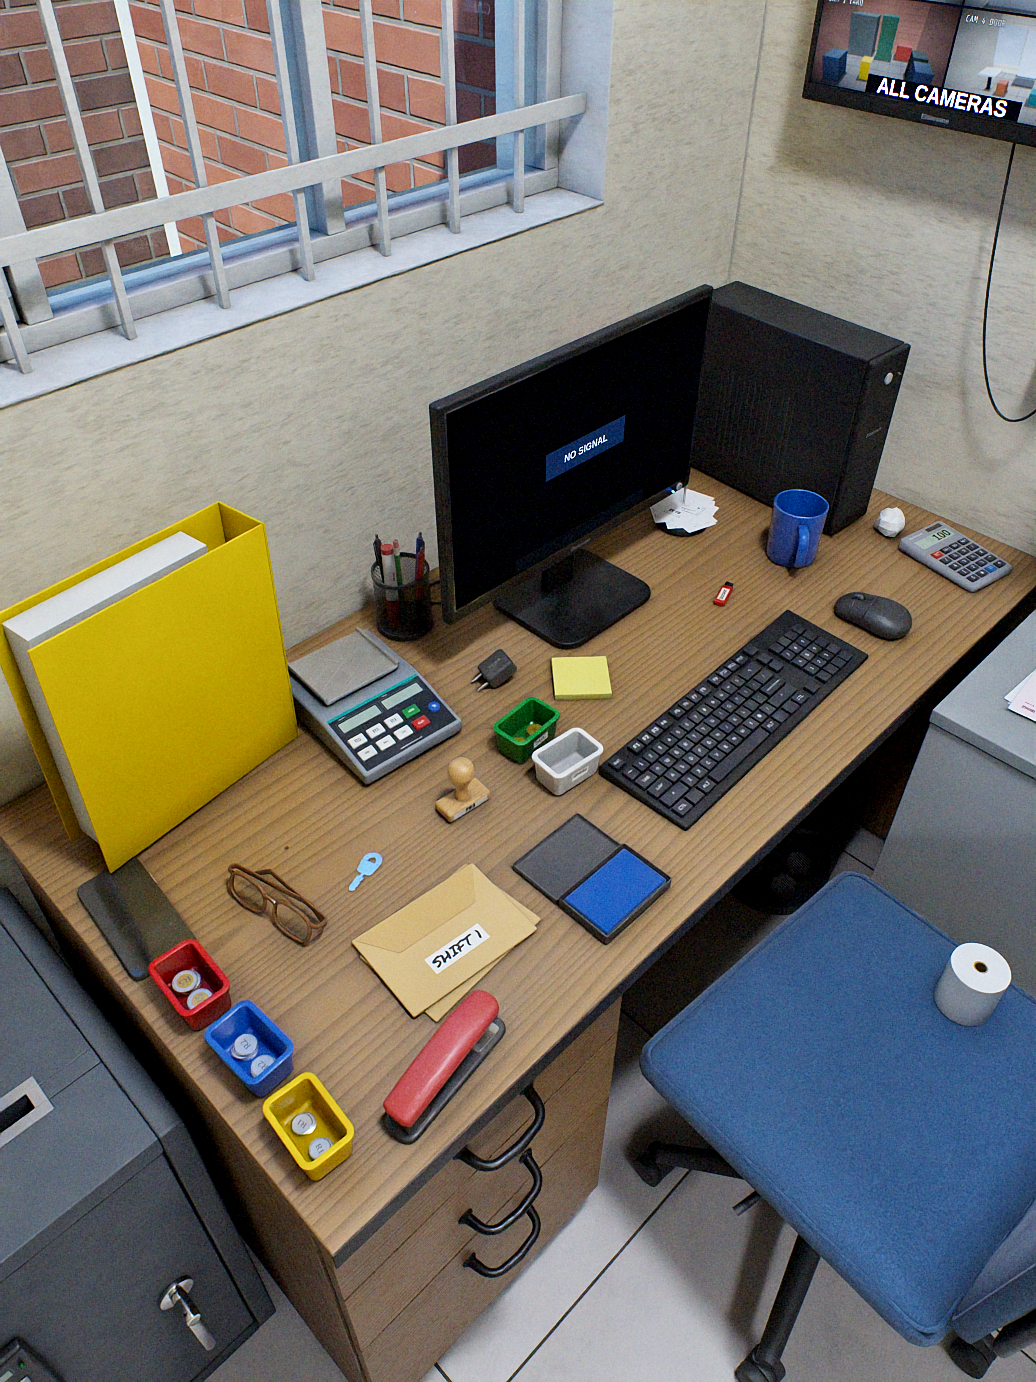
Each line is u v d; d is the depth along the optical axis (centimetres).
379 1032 100.9
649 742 127.9
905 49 134.5
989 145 140.0
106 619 98.7
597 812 122.0
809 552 157.0
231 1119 94.4
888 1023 132.7
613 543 163.8
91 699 101.3
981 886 144.8
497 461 123.3
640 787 123.0
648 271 163.1
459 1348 145.0
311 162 116.2
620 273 158.4
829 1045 130.6
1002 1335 101.9
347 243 130.6
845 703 136.3
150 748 110.7
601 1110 135.2
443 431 114.3
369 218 133.1
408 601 150.6
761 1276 152.0
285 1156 92.0
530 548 136.8
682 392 144.9
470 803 121.0
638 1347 145.2
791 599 153.1
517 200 142.2
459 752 129.3
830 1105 125.1
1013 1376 142.8
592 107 141.0
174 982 103.2
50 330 109.3
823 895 148.5
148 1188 108.6
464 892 112.3
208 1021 100.8
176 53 100.9
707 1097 125.1
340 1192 89.7
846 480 157.8
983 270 148.4
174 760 114.5
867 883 150.0
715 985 137.5
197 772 118.4
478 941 107.7
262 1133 93.5
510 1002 103.4
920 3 130.7
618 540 164.5
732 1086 125.7
